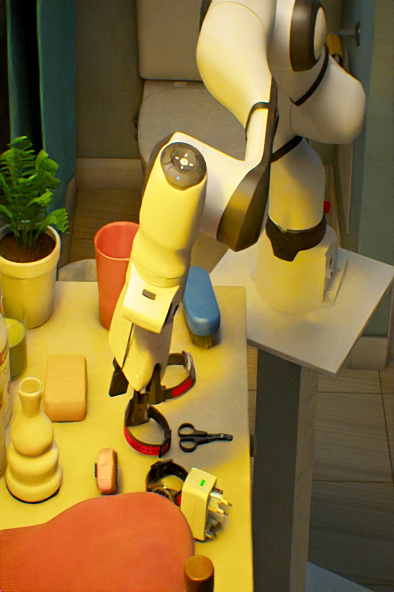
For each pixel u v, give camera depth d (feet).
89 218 14.968
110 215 15.018
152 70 14.110
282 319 9.275
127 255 8.664
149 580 6.607
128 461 7.745
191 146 6.623
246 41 7.242
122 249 8.649
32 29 10.502
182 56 14.038
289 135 8.956
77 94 14.964
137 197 15.282
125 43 14.717
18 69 9.627
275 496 10.048
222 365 8.363
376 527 11.726
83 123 15.104
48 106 9.653
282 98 8.793
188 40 13.960
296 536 10.201
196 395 8.160
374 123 12.205
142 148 12.954
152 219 6.581
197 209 6.565
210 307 8.439
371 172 12.402
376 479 12.146
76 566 6.916
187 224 6.567
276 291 9.318
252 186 6.776
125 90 14.938
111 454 7.314
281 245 9.175
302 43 7.699
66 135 11.098
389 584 11.274
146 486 7.461
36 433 7.376
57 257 8.469
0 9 9.653
